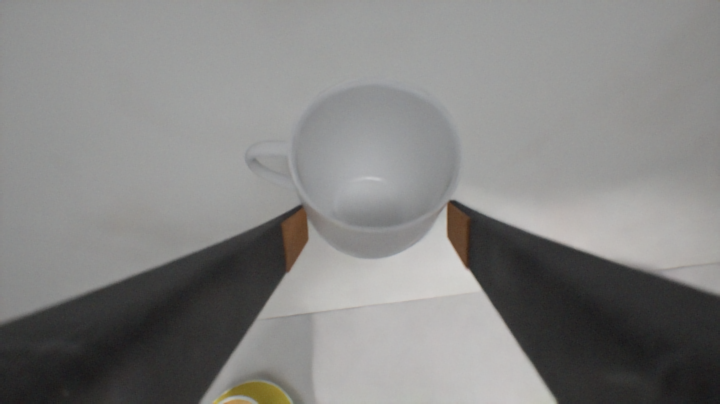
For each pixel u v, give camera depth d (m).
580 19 0.211
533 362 0.065
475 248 0.102
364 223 0.213
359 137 0.194
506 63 0.228
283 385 0.419
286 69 0.216
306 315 0.491
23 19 0.182
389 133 0.188
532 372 0.405
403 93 0.145
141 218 0.307
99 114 0.227
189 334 0.058
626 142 0.295
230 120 0.239
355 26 0.200
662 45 0.229
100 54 0.198
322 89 0.228
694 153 0.314
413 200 0.209
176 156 0.258
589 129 0.279
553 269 0.059
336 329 0.470
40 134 0.234
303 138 0.145
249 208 0.311
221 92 0.223
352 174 0.222
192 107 0.229
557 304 0.055
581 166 0.312
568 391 0.052
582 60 0.232
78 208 0.290
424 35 0.208
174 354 0.054
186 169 0.269
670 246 0.445
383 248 0.138
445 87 0.236
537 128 0.273
